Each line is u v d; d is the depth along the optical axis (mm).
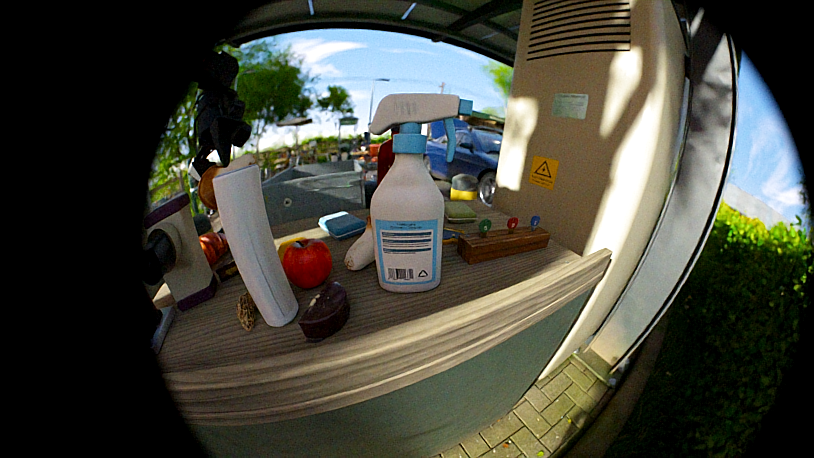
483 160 3211
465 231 433
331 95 7386
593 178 505
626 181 429
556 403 850
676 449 371
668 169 576
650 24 171
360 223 353
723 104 278
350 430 167
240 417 64
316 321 153
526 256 371
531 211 728
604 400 845
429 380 195
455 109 163
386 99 142
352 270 266
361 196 1682
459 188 809
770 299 269
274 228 339
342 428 156
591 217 540
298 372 92
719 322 731
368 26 1360
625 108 360
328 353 112
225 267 170
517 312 212
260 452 89
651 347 1057
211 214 1980
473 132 3731
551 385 947
